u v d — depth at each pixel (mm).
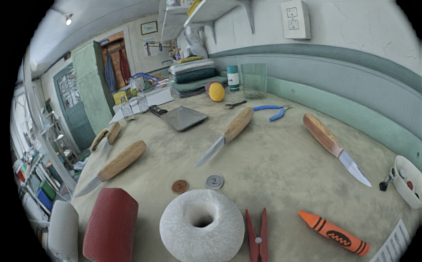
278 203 130
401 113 96
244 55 533
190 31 733
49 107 1050
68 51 962
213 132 277
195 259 56
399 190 58
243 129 273
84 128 1924
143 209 133
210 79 696
